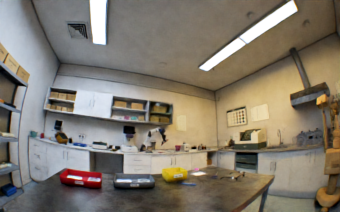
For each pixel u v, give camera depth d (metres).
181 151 2.492
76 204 0.267
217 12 1.215
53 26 1.052
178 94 3.326
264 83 2.267
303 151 0.942
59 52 1.722
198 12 1.267
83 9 1.010
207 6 1.150
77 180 0.422
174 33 1.694
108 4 1.060
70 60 2.091
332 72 0.618
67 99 1.871
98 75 2.506
